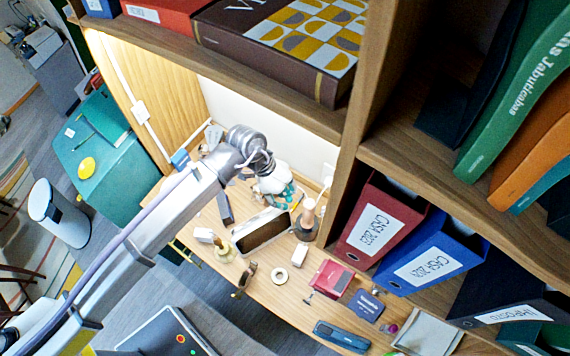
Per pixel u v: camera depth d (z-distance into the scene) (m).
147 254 0.539
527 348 0.379
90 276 0.446
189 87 1.021
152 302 1.652
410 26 0.212
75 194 2.016
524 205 0.211
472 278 0.504
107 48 0.615
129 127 0.978
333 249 0.599
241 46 0.299
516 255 0.222
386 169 0.275
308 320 0.919
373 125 0.284
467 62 0.338
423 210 0.316
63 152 0.963
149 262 0.542
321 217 1.090
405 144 0.274
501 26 0.192
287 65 0.279
